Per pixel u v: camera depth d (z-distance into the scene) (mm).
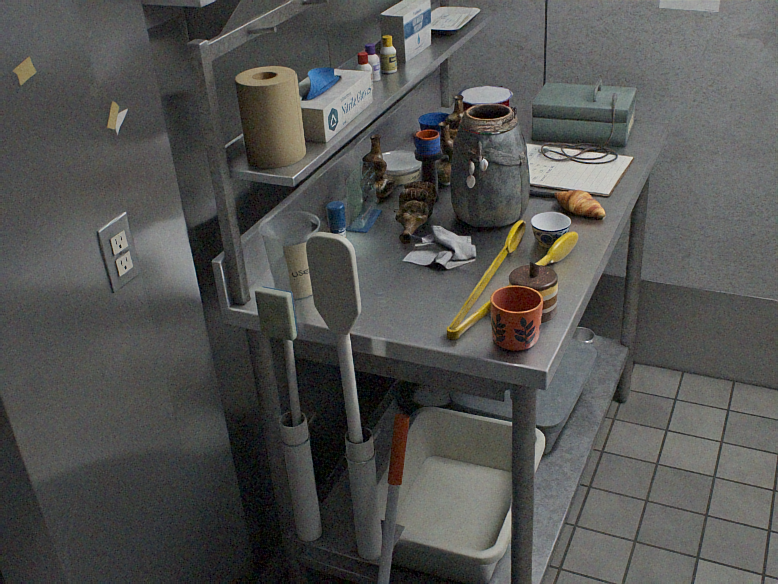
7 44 1211
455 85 2768
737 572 2253
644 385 2902
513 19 2593
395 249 1893
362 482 1725
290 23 1930
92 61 1360
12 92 1232
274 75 1590
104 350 1492
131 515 1633
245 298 1739
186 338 1699
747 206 2589
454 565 1960
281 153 1599
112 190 1447
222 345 1892
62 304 1386
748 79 2416
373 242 1925
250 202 1901
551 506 2180
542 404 2299
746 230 2625
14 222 1273
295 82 1574
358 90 1790
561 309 1662
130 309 1536
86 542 1530
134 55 1442
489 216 1907
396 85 1947
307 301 1740
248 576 2077
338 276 1477
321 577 2320
